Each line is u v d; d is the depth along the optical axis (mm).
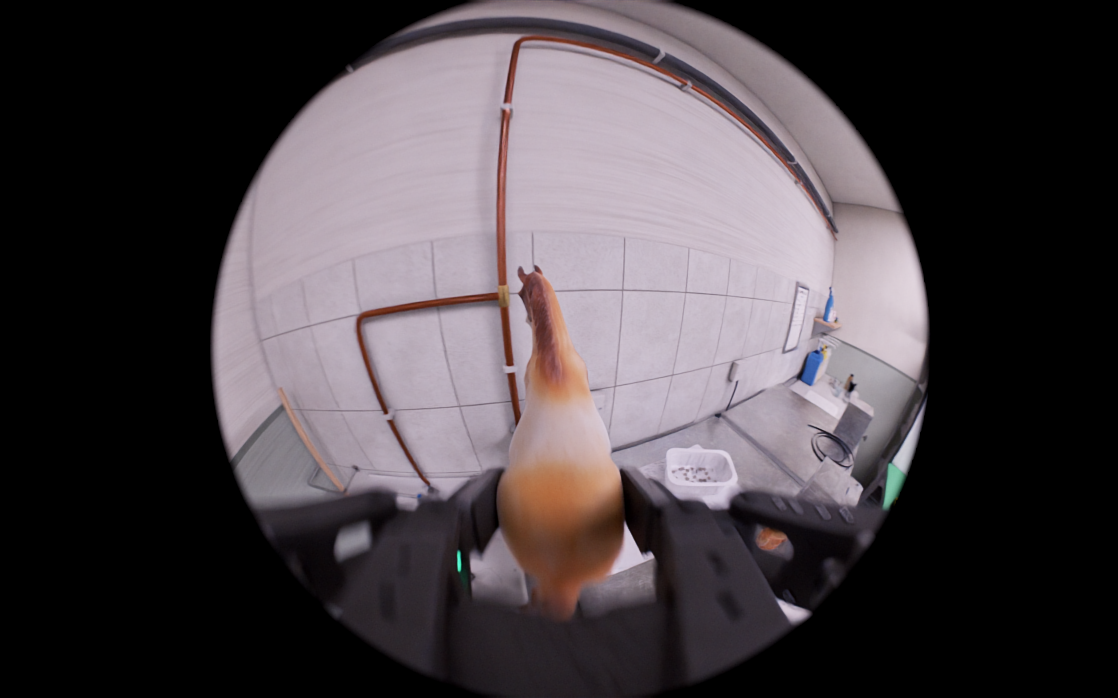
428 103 197
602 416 549
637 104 302
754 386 842
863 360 705
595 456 75
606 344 508
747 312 629
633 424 640
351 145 168
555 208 377
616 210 407
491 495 62
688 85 254
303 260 222
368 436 415
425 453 483
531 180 343
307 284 243
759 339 715
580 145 332
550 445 77
